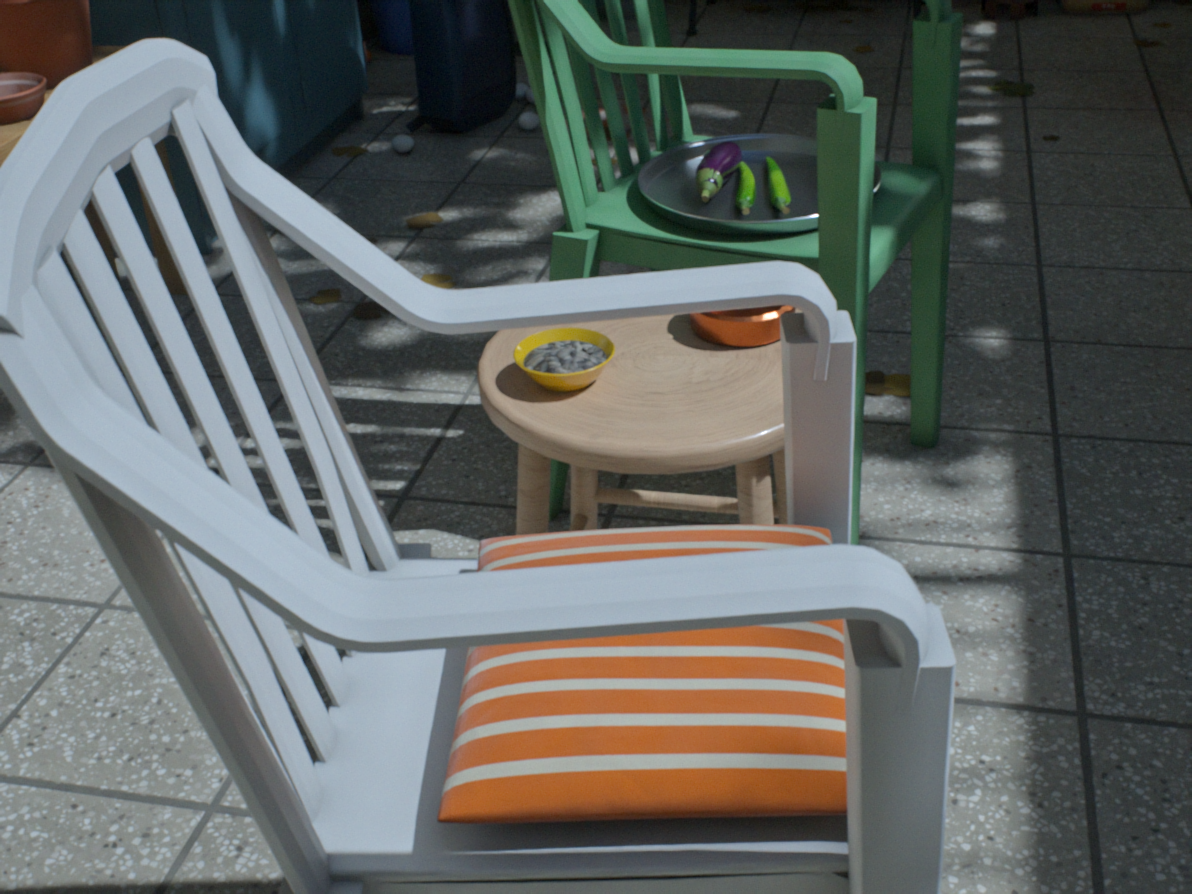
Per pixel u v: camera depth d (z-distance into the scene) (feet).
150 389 2.487
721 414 4.056
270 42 9.414
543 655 2.950
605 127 10.707
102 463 2.100
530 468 4.262
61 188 2.263
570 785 2.695
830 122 4.660
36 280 2.128
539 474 4.275
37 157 2.205
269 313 3.064
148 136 2.698
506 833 2.787
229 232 2.937
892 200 5.521
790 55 4.677
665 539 3.311
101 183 2.484
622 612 2.209
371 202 9.620
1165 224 8.639
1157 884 4.328
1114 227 8.639
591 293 3.208
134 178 8.772
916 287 6.136
